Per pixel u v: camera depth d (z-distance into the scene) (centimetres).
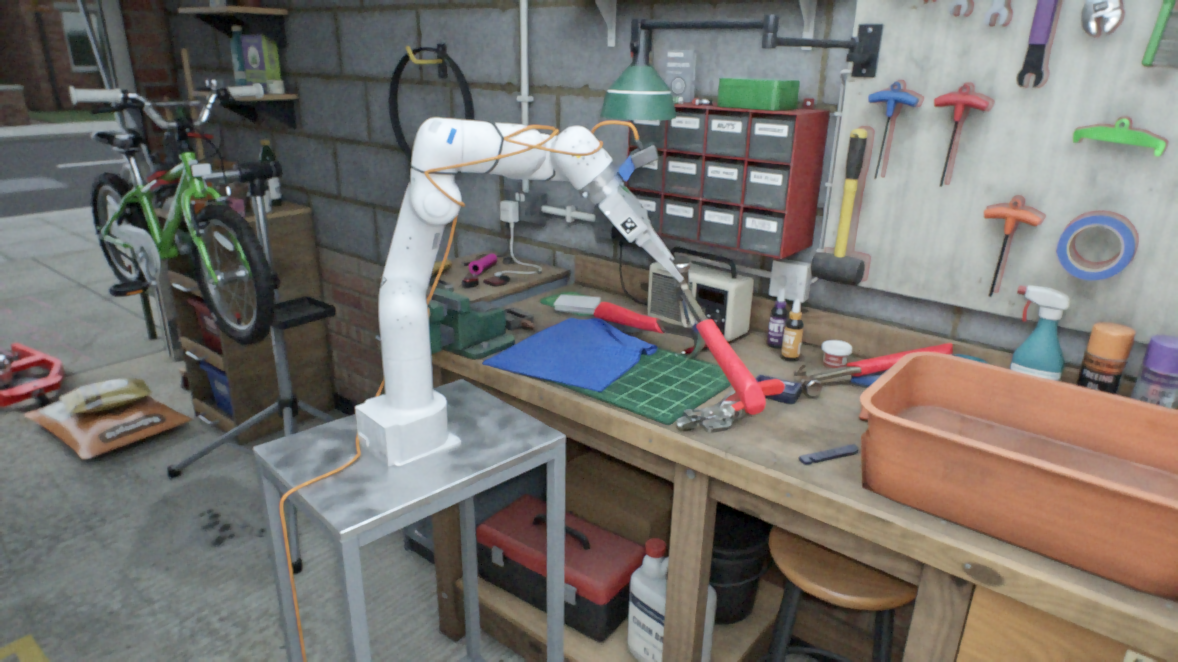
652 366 159.2
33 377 358.1
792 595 144.5
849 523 112.8
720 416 133.0
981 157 139.6
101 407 298.0
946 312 155.1
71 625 206.8
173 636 203.8
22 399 329.2
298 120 290.2
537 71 207.3
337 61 264.2
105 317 437.9
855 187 151.5
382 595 220.8
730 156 159.2
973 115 138.6
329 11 259.4
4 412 323.9
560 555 144.3
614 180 120.7
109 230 240.3
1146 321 130.2
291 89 287.5
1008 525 102.6
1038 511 99.2
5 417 319.6
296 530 235.3
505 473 127.5
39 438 303.4
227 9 258.4
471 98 219.8
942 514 108.5
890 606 134.1
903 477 110.3
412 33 235.5
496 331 169.5
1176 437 110.9
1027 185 136.1
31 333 411.6
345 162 277.8
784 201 164.8
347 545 108.3
